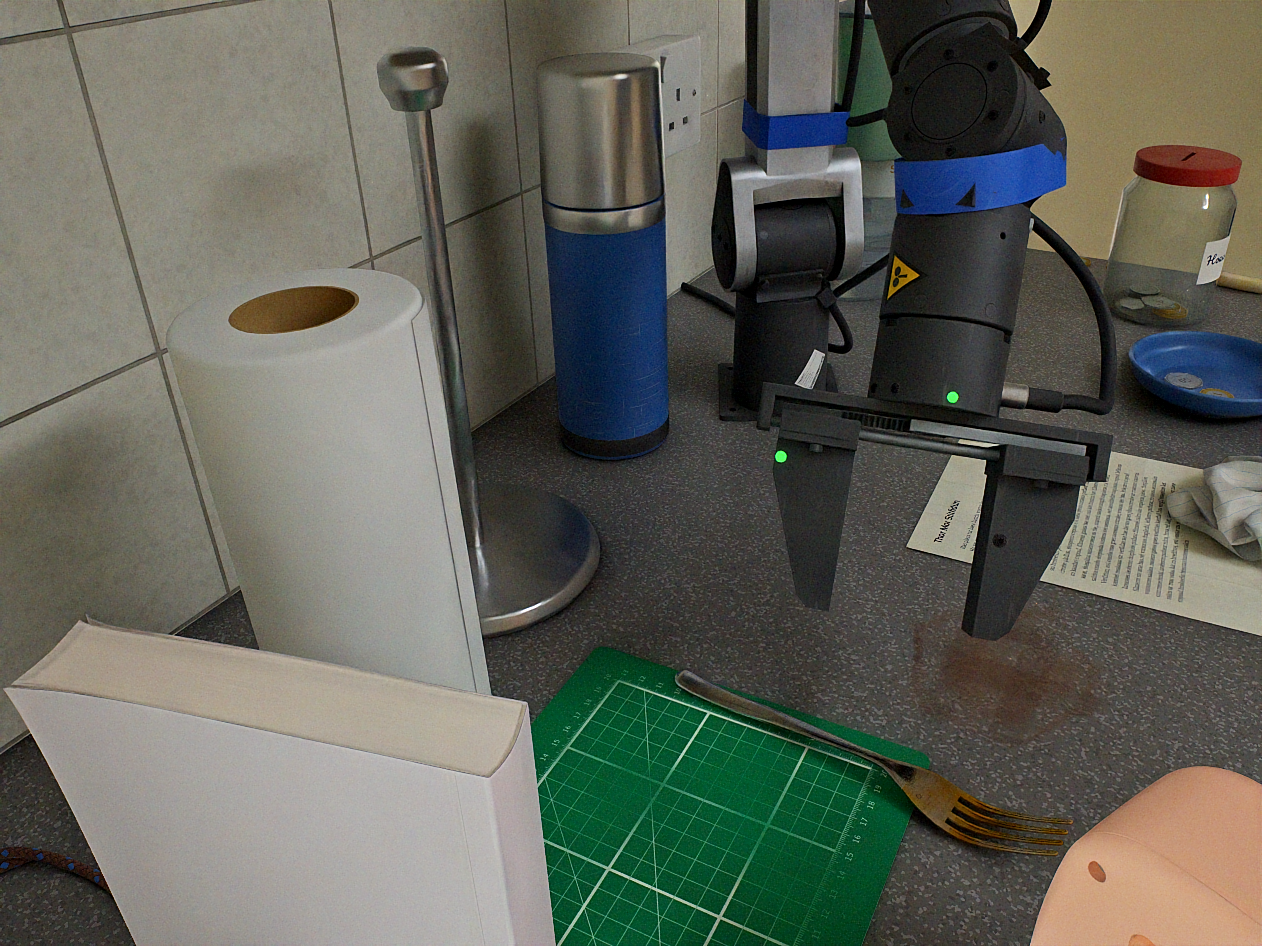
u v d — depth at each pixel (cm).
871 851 42.5
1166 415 73.7
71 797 27.4
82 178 45.6
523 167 72.6
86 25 44.0
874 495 66.0
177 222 50.3
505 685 52.1
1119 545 60.3
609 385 67.7
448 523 39.8
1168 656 52.2
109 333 48.6
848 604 56.7
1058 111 179.6
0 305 43.9
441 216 50.4
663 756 47.3
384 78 46.1
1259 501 59.2
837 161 68.2
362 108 58.6
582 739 48.4
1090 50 172.5
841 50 86.8
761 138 66.2
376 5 57.6
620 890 41.3
